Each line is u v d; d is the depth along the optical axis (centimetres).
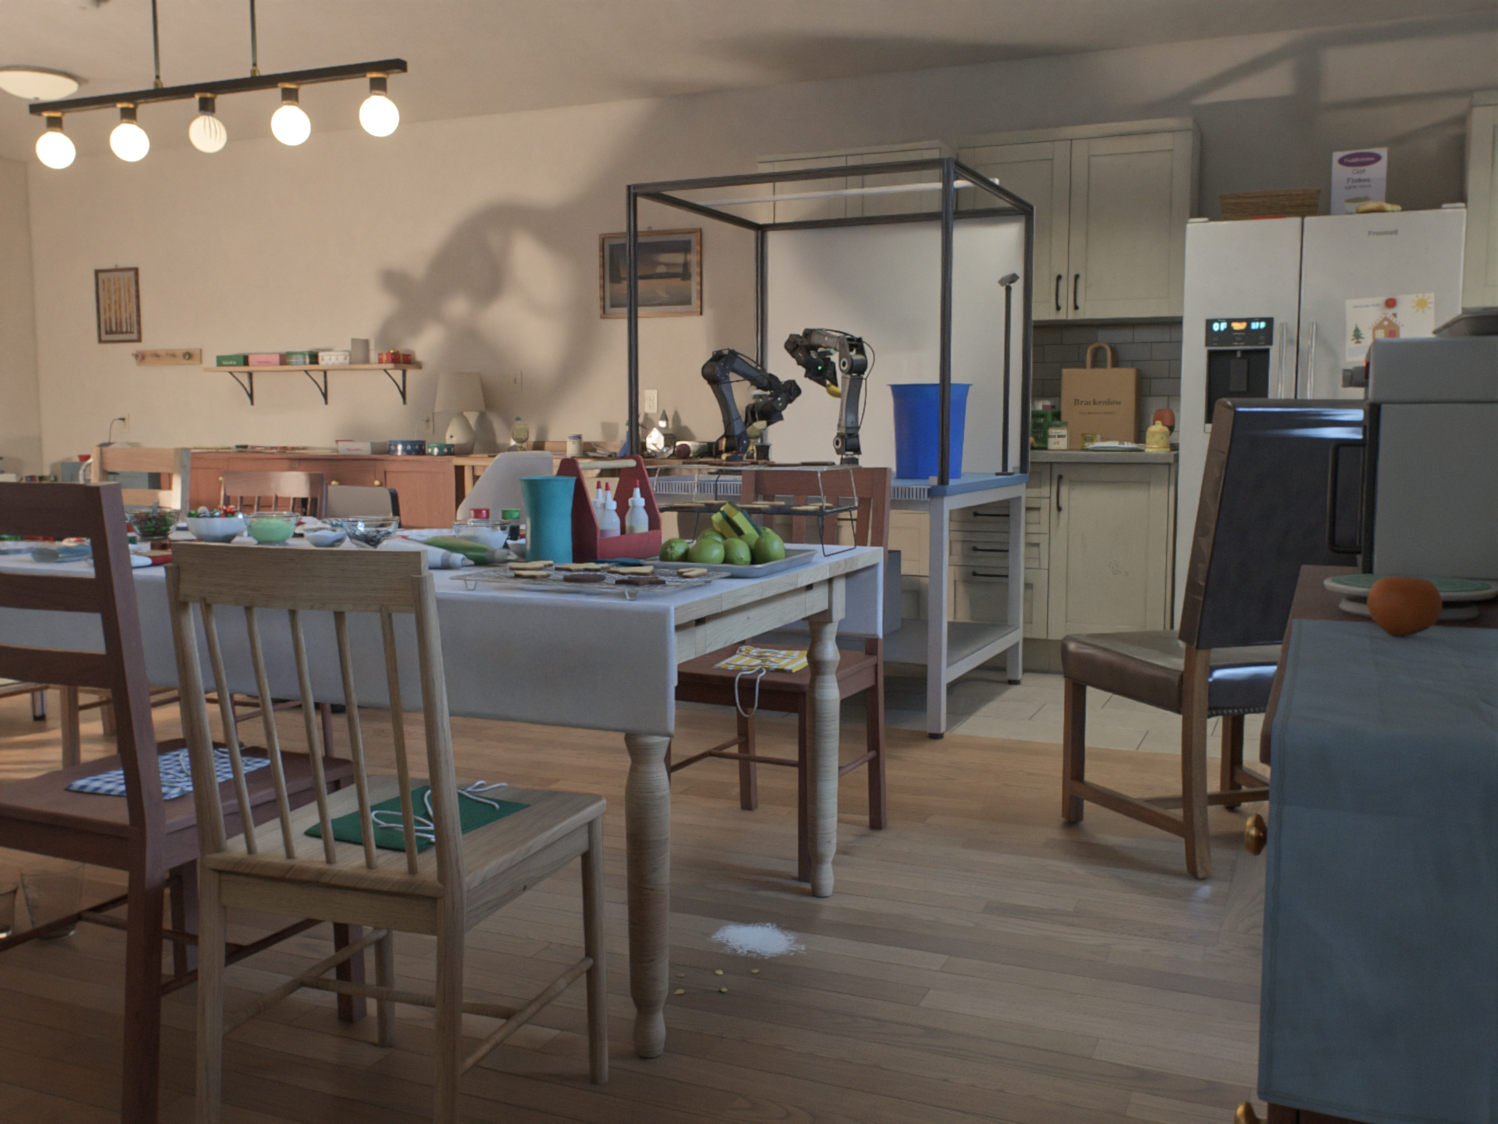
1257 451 293.6
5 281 823.1
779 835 342.2
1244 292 495.0
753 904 293.5
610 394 690.1
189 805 206.9
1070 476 544.3
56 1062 221.8
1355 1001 84.6
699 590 221.8
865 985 251.4
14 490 192.9
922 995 247.1
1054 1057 223.1
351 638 227.8
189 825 202.5
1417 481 146.4
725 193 655.5
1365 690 98.4
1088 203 557.7
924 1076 216.6
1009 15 531.5
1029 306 524.0
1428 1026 83.3
